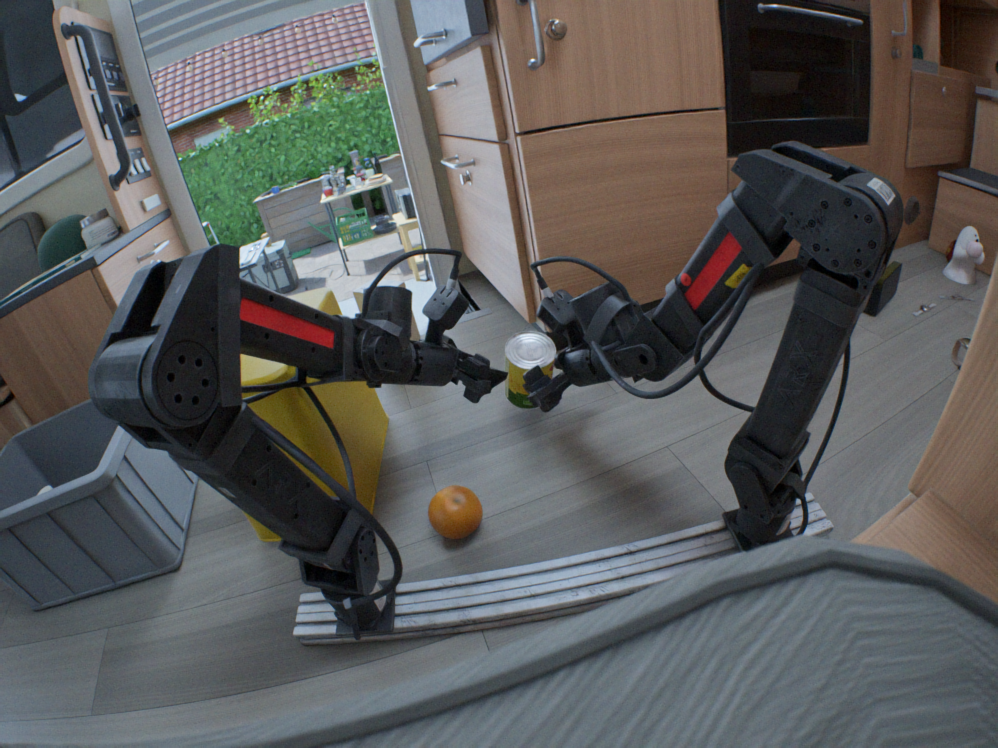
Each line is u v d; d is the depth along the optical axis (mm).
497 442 753
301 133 5393
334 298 701
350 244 4153
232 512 714
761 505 420
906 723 56
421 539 618
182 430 259
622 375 547
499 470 701
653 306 956
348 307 3589
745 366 790
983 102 830
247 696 447
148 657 491
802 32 679
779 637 81
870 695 64
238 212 5653
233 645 507
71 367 705
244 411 305
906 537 180
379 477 732
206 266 260
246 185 5485
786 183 264
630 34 606
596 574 496
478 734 80
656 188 762
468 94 751
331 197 3891
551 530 594
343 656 486
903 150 889
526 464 701
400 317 550
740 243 330
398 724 84
